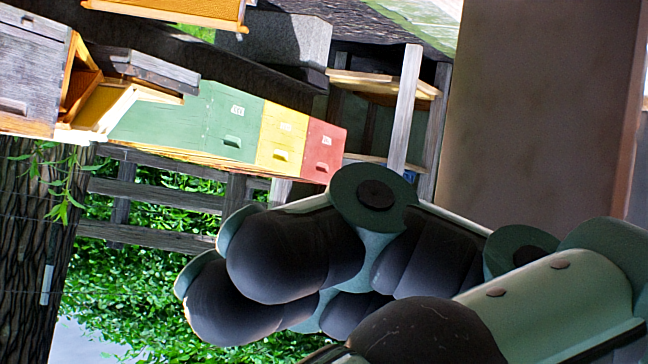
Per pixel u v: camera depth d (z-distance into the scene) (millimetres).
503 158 501
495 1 515
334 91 6628
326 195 175
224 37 5827
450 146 525
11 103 3710
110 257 17790
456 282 173
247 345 22086
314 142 5615
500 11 512
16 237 7182
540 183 485
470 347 138
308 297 183
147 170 17479
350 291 179
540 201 484
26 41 3721
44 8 4084
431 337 138
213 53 5082
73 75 4094
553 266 150
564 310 145
